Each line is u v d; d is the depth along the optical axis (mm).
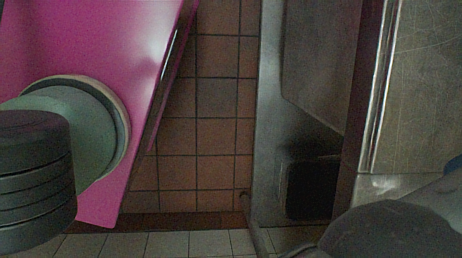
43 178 291
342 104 393
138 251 1034
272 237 1133
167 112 1149
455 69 264
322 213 898
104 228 1143
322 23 452
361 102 291
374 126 279
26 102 369
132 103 511
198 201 1275
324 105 449
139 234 1127
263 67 910
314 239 1125
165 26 480
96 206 561
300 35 550
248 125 1197
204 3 1047
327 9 434
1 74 475
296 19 571
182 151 1202
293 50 591
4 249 281
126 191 617
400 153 283
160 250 1043
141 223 1186
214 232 1155
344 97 387
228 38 1090
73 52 477
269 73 918
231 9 1062
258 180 1023
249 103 1171
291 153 898
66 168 322
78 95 423
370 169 287
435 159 290
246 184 1274
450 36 254
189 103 1147
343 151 328
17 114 320
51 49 472
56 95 388
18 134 269
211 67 1115
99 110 436
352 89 308
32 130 281
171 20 478
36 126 293
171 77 954
